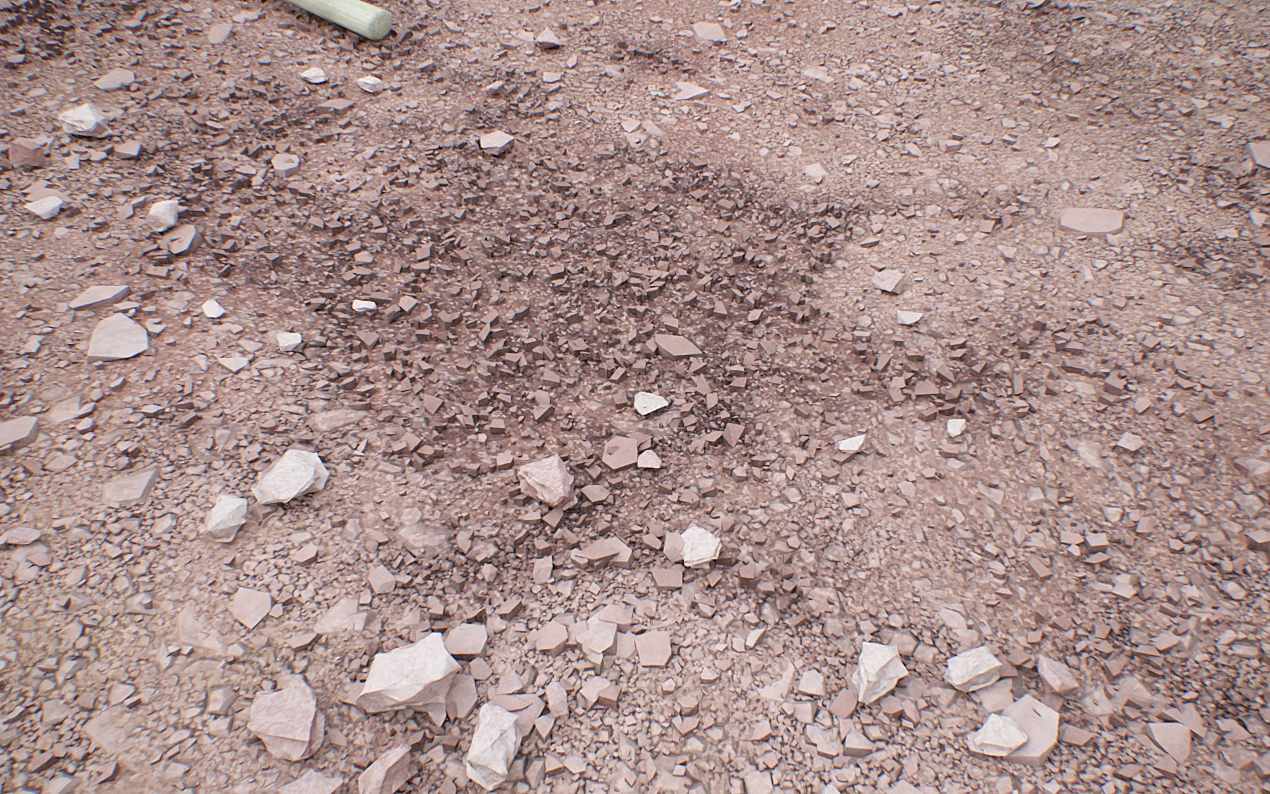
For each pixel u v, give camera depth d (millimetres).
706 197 923
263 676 597
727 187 938
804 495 689
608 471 703
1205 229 888
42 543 661
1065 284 838
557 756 564
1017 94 1044
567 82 1063
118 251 867
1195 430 728
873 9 1172
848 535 665
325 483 695
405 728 572
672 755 565
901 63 1089
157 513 677
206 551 656
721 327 804
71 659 604
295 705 571
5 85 1039
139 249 868
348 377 768
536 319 814
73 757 566
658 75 1073
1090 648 610
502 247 878
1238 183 930
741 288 836
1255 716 584
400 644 605
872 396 751
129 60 1076
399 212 911
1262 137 979
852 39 1122
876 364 776
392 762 541
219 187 932
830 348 787
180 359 775
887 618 624
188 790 552
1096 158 962
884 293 831
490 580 639
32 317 808
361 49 1106
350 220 897
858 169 954
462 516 676
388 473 700
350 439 722
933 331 795
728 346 790
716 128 1003
